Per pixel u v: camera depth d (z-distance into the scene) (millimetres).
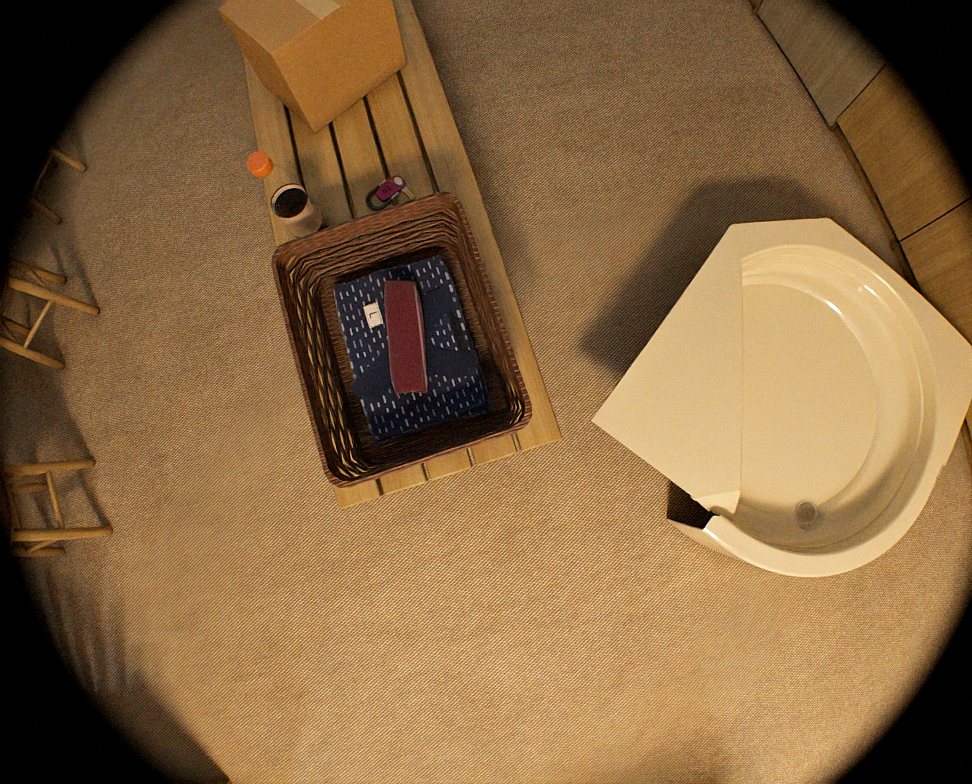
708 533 943
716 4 1406
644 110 1330
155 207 1290
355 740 1072
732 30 1387
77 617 1108
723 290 1019
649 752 1065
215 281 1251
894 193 1163
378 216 669
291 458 1178
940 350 999
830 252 1040
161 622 1112
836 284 1119
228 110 1340
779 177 1298
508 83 1344
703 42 1375
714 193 1288
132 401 1201
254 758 1060
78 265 1265
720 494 954
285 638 1110
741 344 1000
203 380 1209
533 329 1228
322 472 1173
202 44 1389
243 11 651
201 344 1224
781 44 1343
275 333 1228
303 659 1102
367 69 795
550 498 1162
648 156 1305
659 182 1292
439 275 741
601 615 1119
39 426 1190
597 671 1099
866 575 1126
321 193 813
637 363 994
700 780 1051
